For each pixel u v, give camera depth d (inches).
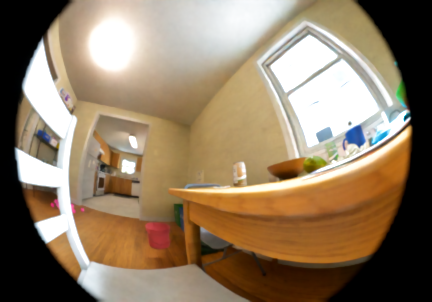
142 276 4.18
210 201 5.46
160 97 77.74
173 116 101.60
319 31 16.78
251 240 4.77
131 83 60.37
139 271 4.83
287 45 33.37
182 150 102.79
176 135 105.06
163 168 87.30
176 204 78.18
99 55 32.24
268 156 35.05
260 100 42.22
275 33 35.26
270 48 38.25
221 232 7.11
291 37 29.78
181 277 5.91
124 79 55.65
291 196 2.27
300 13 19.53
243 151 45.92
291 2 16.23
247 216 5.69
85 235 12.73
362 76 8.44
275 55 39.87
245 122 48.07
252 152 41.62
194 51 48.31
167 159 92.08
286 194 2.43
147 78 59.97
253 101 45.67
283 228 3.61
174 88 71.50
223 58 53.07
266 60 44.39
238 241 5.49
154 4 20.42
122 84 58.85
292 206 2.15
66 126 5.13
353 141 6.74
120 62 43.40
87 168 62.35
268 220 4.47
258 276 13.49
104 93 60.43
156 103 83.21
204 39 42.27
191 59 52.75
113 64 42.54
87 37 16.90
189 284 4.85
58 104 3.11
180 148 102.45
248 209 3.36
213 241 16.73
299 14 20.25
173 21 31.21
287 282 7.16
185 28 35.70
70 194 30.45
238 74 58.76
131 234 34.40
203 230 23.03
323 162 10.66
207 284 5.07
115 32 25.42
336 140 18.40
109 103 71.94
